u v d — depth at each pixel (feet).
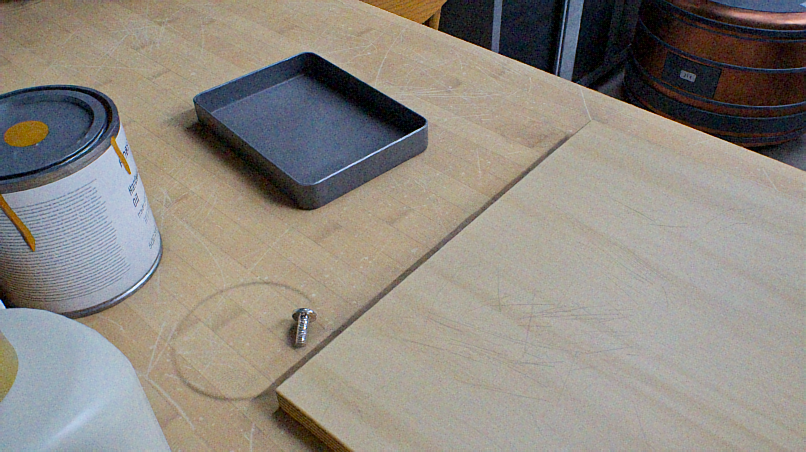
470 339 1.143
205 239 1.414
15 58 2.018
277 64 1.818
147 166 1.606
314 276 1.328
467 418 1.031
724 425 1.013
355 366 1.107
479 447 0.995
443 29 5.990
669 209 1.376
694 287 1.218
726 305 1.185
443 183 1.534
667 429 1.010
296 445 1.059
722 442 0.993
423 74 1.896
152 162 1.618
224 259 1.369
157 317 1.259
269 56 1.993
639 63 6.965
